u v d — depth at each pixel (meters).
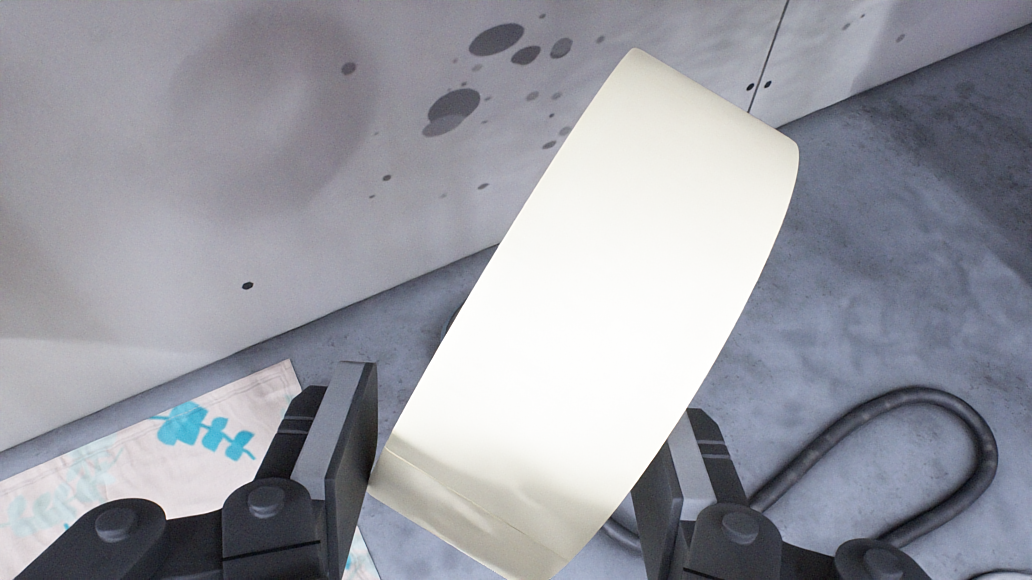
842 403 0.507
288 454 0.124
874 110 0.666
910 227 0.592
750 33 0.534
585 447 0.119
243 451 0.481
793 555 0.110
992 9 0.685
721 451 0.132
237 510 0.104
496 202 0.540
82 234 0.386
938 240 0.586
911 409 0.505
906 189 0.615
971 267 0.572
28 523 0.453
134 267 0.421
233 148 0.393
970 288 0.561
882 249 0.580
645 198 0.121
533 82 0.465
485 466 0.125
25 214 0.361
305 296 0.515
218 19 0.335
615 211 0.120
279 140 0.404
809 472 0.480
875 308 0.550
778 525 0.461
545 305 0.117
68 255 0.392
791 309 0.548
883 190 0.614
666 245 0.119
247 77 0.365
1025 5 0.712
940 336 0.537
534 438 0.121
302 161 0.423
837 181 0.618
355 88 0.402
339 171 0.442
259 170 0.412
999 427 0.498
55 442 0.483
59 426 0.492
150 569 0.098
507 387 0.119
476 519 0.133
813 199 0.607
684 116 0.133
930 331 0.539
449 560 0.447
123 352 0.469
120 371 0.481
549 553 0.131
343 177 0.448
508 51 0.435
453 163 0.486
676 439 0.128
